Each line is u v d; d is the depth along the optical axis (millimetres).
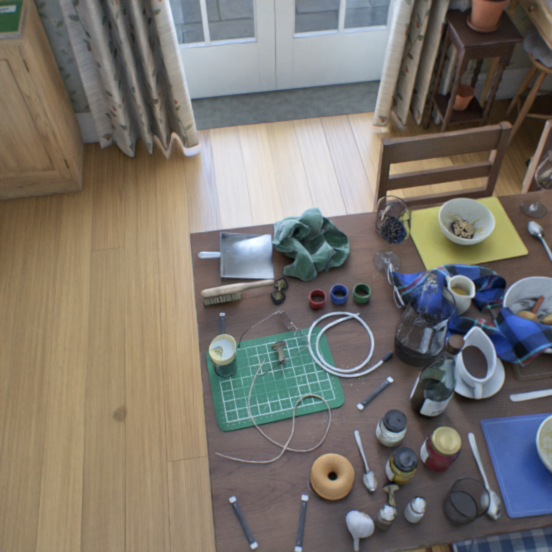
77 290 2491
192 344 2345
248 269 1624
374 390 1423
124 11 2431
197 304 1562
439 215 1633
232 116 3097
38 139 2524
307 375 1442
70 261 2576
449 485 1297
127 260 2578
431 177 1767
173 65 2551
